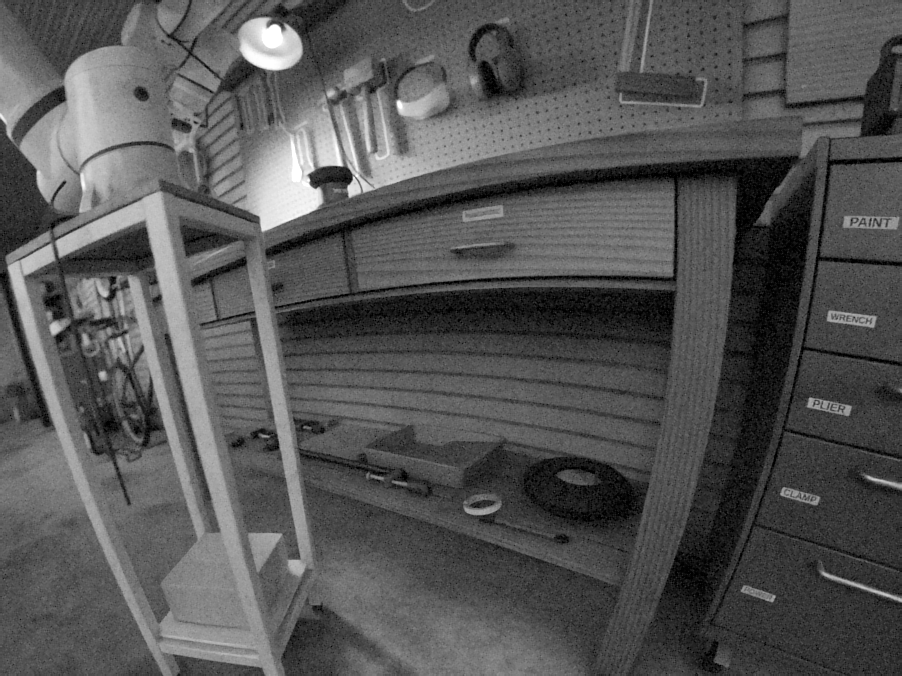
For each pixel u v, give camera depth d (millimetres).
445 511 915
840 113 286
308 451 1333
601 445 1010
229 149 1446
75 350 3577
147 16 467
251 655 762
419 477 1078
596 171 346
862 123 235
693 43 375
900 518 284
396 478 1066
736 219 430
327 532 1397
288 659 920
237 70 1083
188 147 760
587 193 390
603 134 601
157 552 1453
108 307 3141
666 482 488
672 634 747
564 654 785
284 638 799
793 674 552
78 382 3707
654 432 879
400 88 845
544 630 856
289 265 844
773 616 471
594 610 872
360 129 1005
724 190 273
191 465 948
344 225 675
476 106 752
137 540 1563
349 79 872
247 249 648
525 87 647
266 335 726
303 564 978
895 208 183
